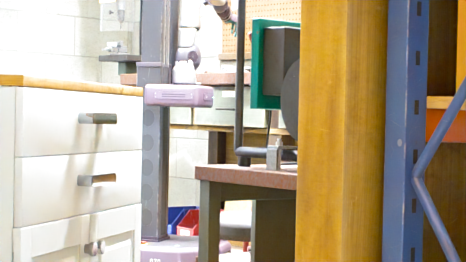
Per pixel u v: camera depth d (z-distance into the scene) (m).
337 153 1.891
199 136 6.217
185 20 4.597
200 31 6.216
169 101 4.548
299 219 1.966
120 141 2.792
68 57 6.454
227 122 4.951
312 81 1.942
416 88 1.902
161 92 4.554
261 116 4.765
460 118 1.997
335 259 1.893
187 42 4.586
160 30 4.593
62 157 2.426
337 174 1.891
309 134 1.947
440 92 2.057
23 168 2.230
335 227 1.894
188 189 6.297
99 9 6.592
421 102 1.912
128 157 2.855
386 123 1.920
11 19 6.191
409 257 1.903
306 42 1.955
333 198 1.898
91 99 2.589
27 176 2.250
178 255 4.396
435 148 1.866
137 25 6.719
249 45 5.849
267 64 2.588
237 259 2.880
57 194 2.404
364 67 1.910
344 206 1.886
